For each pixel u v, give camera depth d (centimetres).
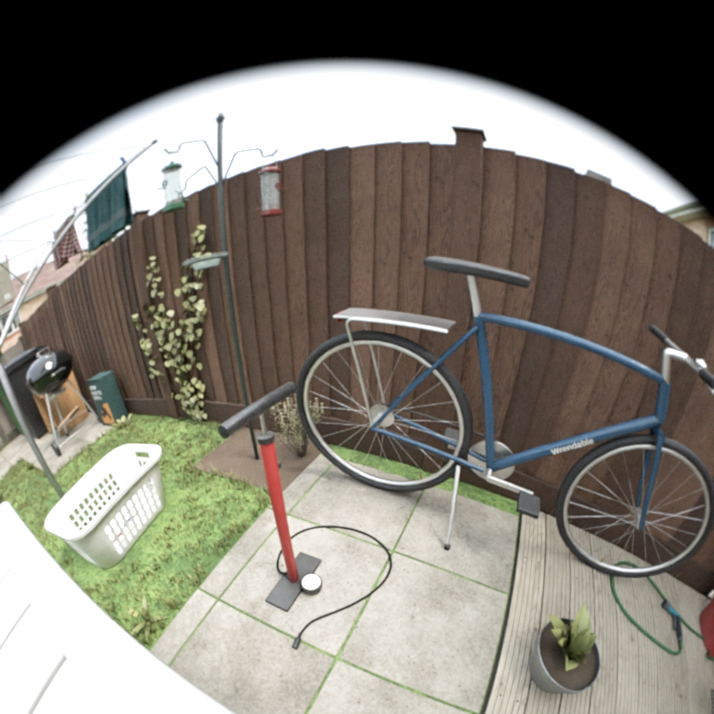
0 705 12.5
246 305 114.5
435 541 118.9
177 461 156.7
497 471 107.1
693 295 27.1
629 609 97.4
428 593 104.8
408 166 43.7
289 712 81.1
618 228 28.7
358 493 135.9
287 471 146.6
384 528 123.0
